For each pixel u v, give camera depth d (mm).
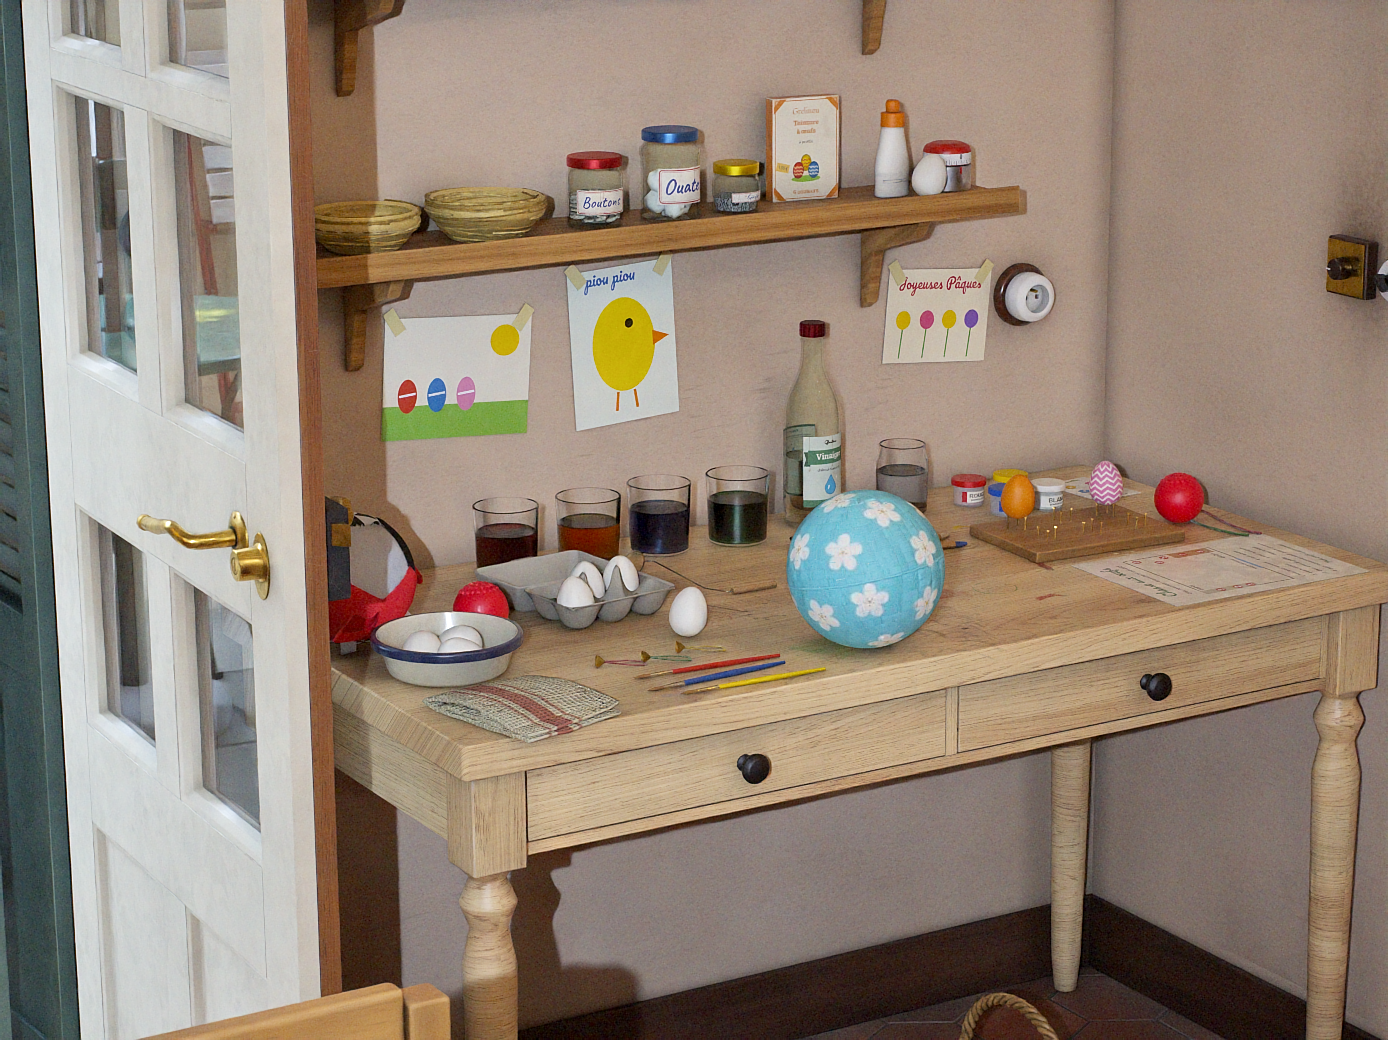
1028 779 4671
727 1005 4470
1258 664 4024
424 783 3618
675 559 4125
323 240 3822
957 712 3806
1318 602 4001
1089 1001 4670
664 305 4191
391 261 3788
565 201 4086
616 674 3665
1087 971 4776
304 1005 2155
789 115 4158
